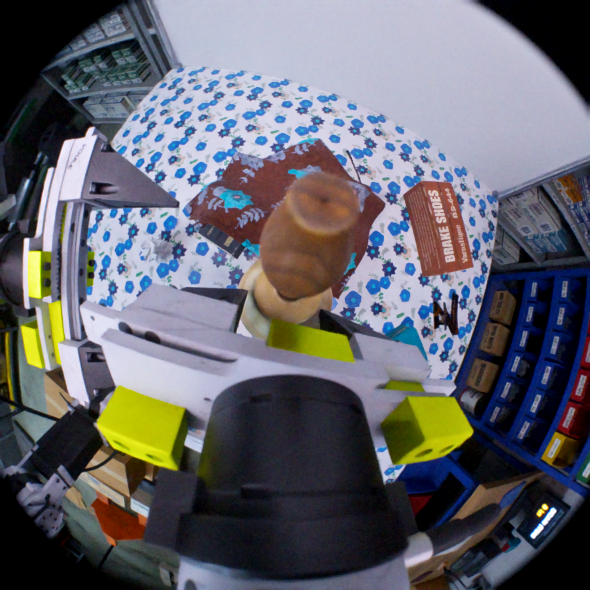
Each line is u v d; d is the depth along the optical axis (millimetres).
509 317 1128
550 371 616
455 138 415
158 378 62
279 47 329
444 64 230
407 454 60
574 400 466
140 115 410
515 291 1192
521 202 659
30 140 674
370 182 470
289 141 452
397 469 500
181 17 210
